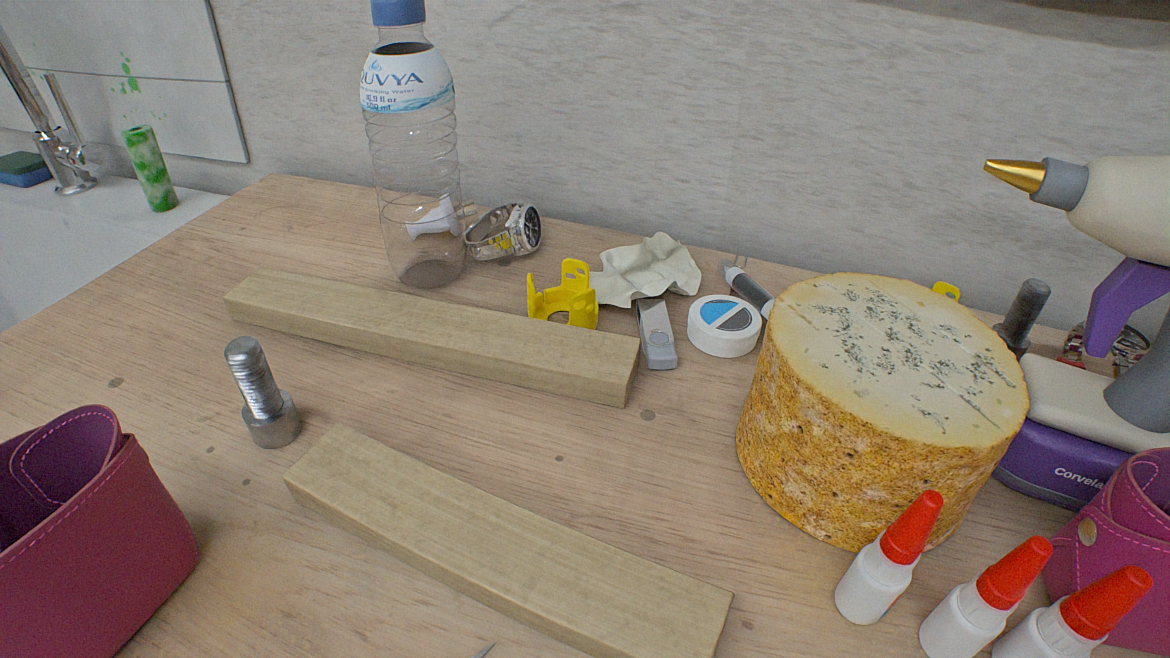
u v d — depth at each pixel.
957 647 0.215
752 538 0.283
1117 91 0.339
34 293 0.768
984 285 0.452
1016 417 0.233
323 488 0.271
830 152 0.437
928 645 0.229
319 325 0.380
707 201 0.497
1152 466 0.221
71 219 0.623
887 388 0.246
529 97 0.493
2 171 0.681
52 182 0.705
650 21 0.423
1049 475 0.284
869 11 0.368
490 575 0.241
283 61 0.548
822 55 0.397
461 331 0.371
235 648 0.224
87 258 0.656
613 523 0.289
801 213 0.474
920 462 0.226
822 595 0.257
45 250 0.686
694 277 0.446
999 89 0.366
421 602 0.250
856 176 0.440
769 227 0.492
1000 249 0.430
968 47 0.358
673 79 0.445
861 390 0.245
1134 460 0.211
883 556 0.219
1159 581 0.196
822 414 0.246
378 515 0.262
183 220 0.613
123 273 0.453
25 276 0.749
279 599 0.245
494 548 0.252
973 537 0.280
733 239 0.510
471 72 0.495
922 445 0.221
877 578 0.225
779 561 0.272
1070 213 0.241
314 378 0.362
